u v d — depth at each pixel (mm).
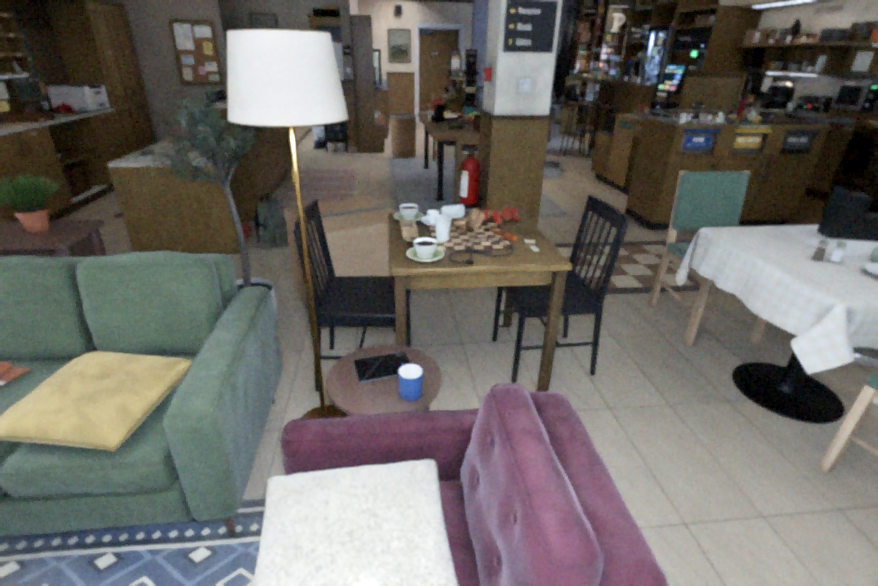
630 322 2987
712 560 1576
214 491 1424
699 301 2632
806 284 1798
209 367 1499
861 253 2086
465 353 2650
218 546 1588
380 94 9003
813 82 6335
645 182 4624
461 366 2538
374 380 1587
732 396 2346
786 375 2340
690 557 1584
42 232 2035
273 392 2011
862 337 1732
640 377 2475
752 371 2513
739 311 3139
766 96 6497
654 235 4466
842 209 2188
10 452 1421
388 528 1030
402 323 2008
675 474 1899
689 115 4201
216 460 1381
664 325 2959
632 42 9719
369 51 7307
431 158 7623
